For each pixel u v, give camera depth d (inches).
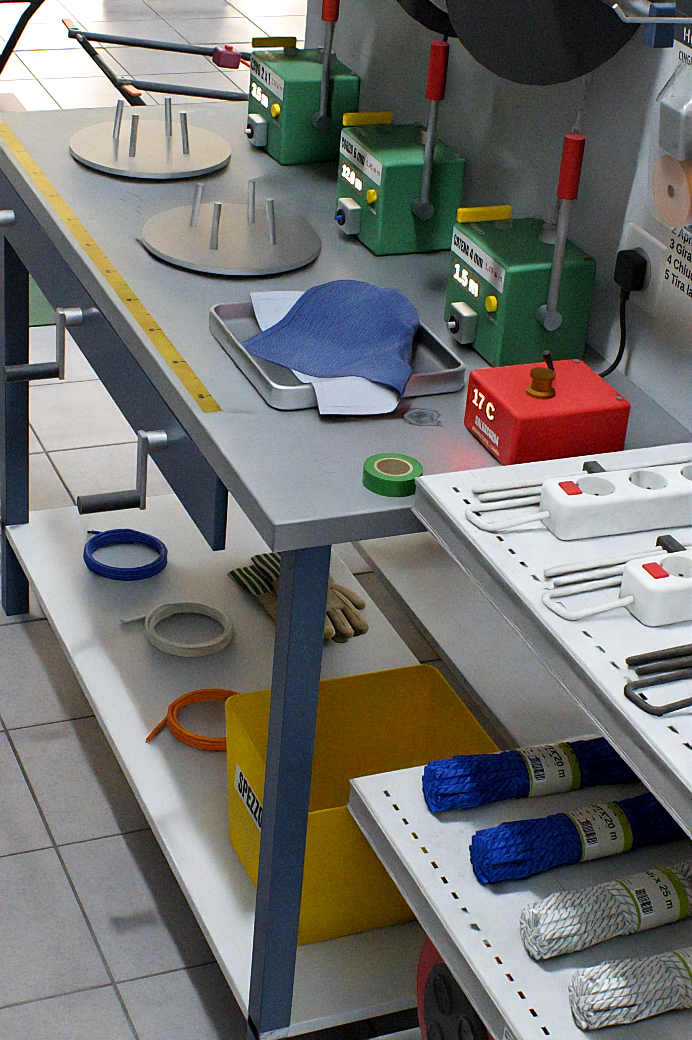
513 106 98.69
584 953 75.87
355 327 91.39
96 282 96.96
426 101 108.01
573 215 94.39
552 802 84.11
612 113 89.88
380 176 100.36
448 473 78.40
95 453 154.91
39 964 104.04
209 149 113.23
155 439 88.82
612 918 75.46
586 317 91.54
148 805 105.16
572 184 86.38
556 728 114.44
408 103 110.21
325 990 93.85
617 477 75.64
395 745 105.03
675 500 75.17
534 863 78.47
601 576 71.47
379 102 113.88
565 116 93.93
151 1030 100.47
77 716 123.85
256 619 122.20
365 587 140.33
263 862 87.32
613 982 71.89
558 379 84.23
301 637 80.74
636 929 76.03
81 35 186.07
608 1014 71.23
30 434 156.83
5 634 131.38
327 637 119.52
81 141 112.70
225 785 107.22
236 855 102.10
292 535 77.57
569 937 75.10
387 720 104.07
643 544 74.58
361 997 93.63
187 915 108.33
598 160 91.56
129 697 113.78
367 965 95.60
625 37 84.24
